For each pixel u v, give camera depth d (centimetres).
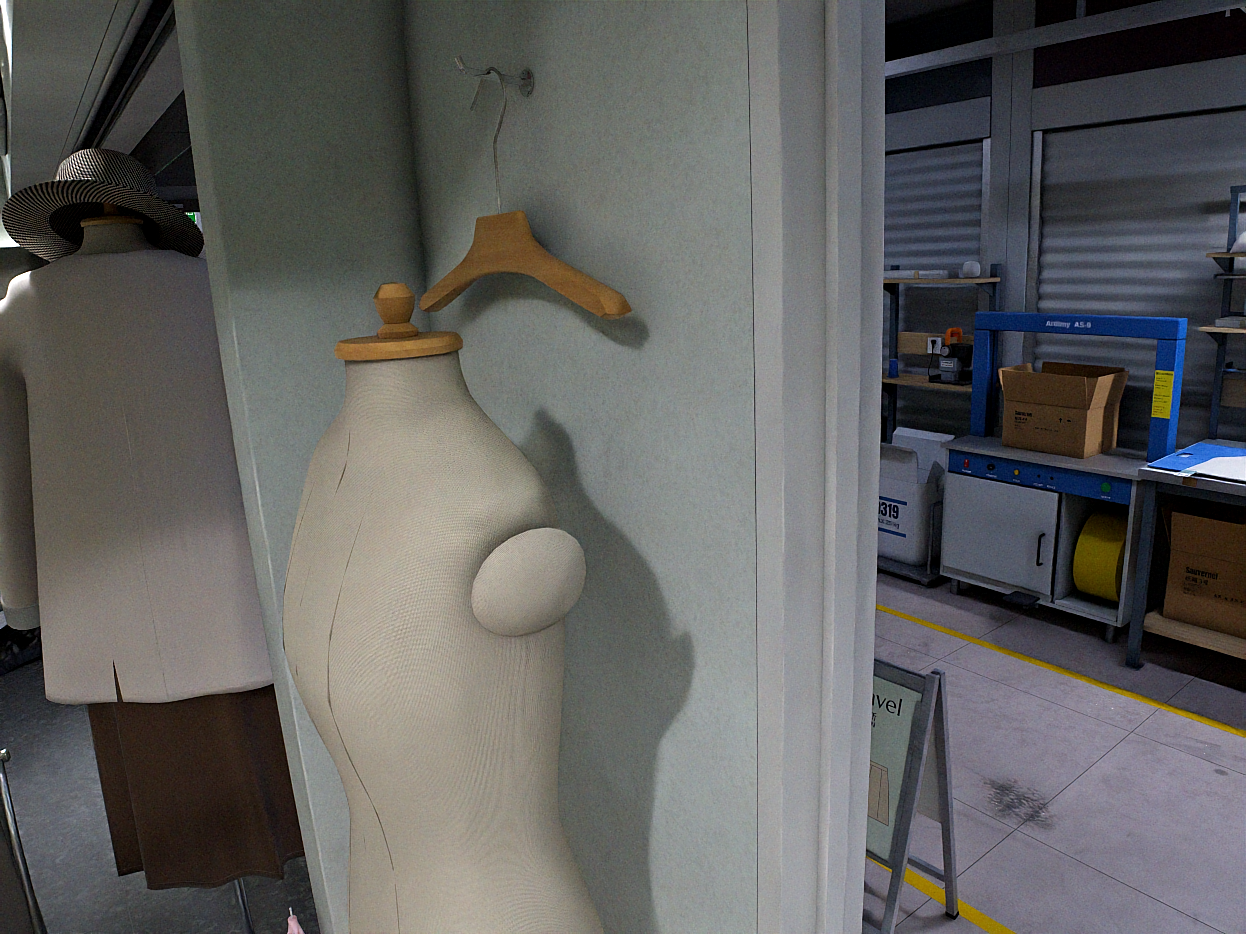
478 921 67.5
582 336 83.5
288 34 95.6
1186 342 369.2
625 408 79.8
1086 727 299.1
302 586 67.8
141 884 243.0
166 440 147.3
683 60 65.1
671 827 86.5
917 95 451.4
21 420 147.2
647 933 94.7
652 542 80.2
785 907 74.7
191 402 147.8
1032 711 312.3
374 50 101.7
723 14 60.9
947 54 330.8
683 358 71.7
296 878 244.6
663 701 83.5
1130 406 394.3
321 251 102.2
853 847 79.7
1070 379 359.7
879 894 227.1
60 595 149.5
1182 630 329.0
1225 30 330.2
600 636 91.1
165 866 162.8
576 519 90.7
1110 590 361.9
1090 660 347.2
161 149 273.3
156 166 311.0
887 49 460.4
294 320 101.7
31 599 156.9
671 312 71.9
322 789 113.7
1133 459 360.1
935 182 456.4
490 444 62.5
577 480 89.1
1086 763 278.0
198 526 149.9
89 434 144.9
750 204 62.3
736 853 78.2
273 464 103.0
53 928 225.2
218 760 160.3
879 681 196.8
